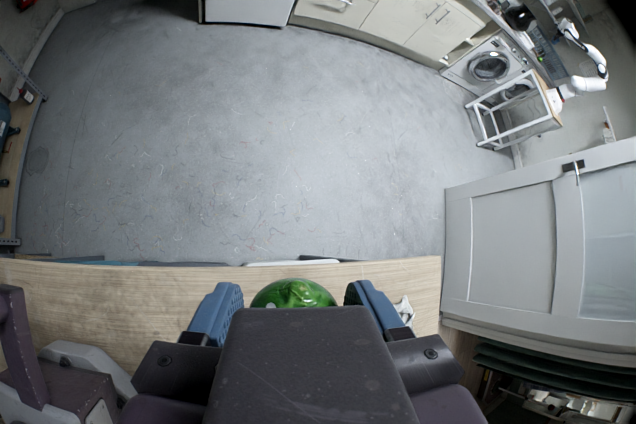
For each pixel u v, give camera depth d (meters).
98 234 1.010
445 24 1.059
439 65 1.600
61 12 0.854
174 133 1.139
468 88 1.753
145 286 0.302
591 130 0.811
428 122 1.562
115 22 1.052
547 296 0.691
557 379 0.579
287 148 1.275
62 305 0.262
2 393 0.083
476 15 0.855
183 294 0.314
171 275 0.312
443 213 1.515
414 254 1.422
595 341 0.322
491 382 1.482
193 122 1.166
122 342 0.284
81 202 0.992
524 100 1.574
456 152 1.616
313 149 1.310
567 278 0.583
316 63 1.370
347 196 1.335
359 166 1.370
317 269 0.362
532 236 0.837
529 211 0.863
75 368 0.213
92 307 0.277
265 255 1.206
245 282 0.336
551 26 0.703
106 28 1.035
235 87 1.233
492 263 1.094
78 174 0.992
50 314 0.253
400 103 1.507
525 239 0.882
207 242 1.146
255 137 1.239
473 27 0.979
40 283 0.252
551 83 1.062
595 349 0.315
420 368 0.054
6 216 0.754
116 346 0.281
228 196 1.185
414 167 1.477
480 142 1.655
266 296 0.122
